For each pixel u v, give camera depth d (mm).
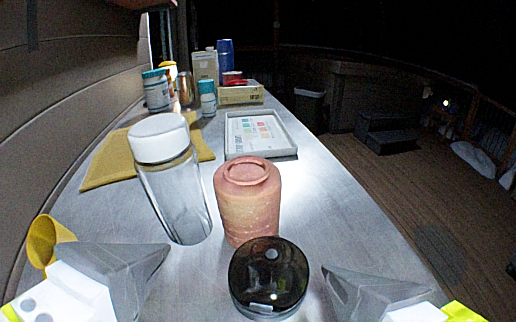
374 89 2277
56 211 218
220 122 528
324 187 307
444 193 1473
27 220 147
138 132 142
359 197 285
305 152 397
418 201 1426
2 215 89
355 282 68
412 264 176
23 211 142
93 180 297
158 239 216
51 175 238
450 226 1130
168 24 1458
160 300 149
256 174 184
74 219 215
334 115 2355
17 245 106
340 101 2259
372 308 51
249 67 5138
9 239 92
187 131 169
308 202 280
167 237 220
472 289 620
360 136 2346
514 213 982
